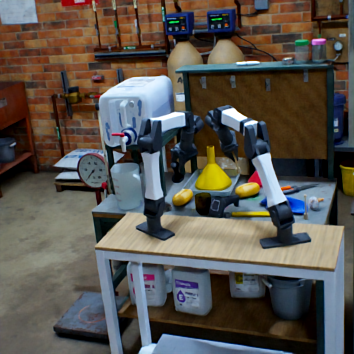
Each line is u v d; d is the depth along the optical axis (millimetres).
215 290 3246
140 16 5174
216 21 4549
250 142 2303
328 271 2127
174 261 2363
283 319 2930
